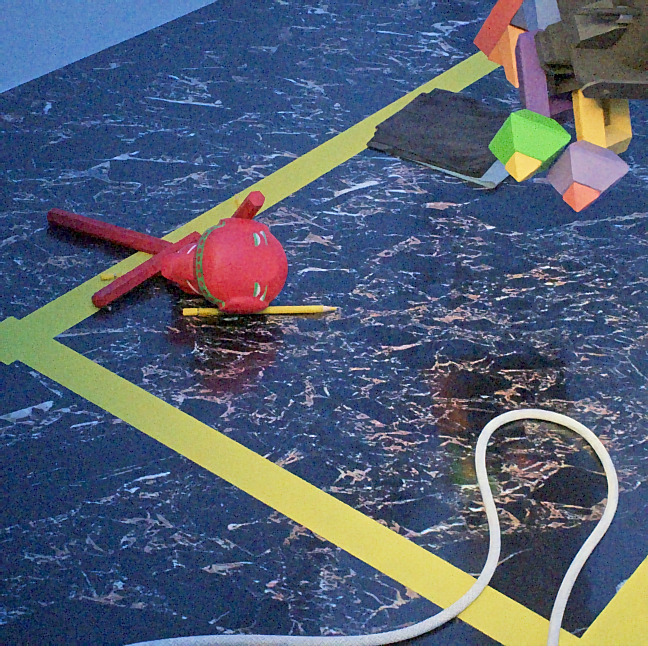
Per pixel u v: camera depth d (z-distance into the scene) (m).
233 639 0.847
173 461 0.978
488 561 0.914
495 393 1.065
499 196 1.301
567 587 0.900
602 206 1.299
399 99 1.443
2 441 0.983
